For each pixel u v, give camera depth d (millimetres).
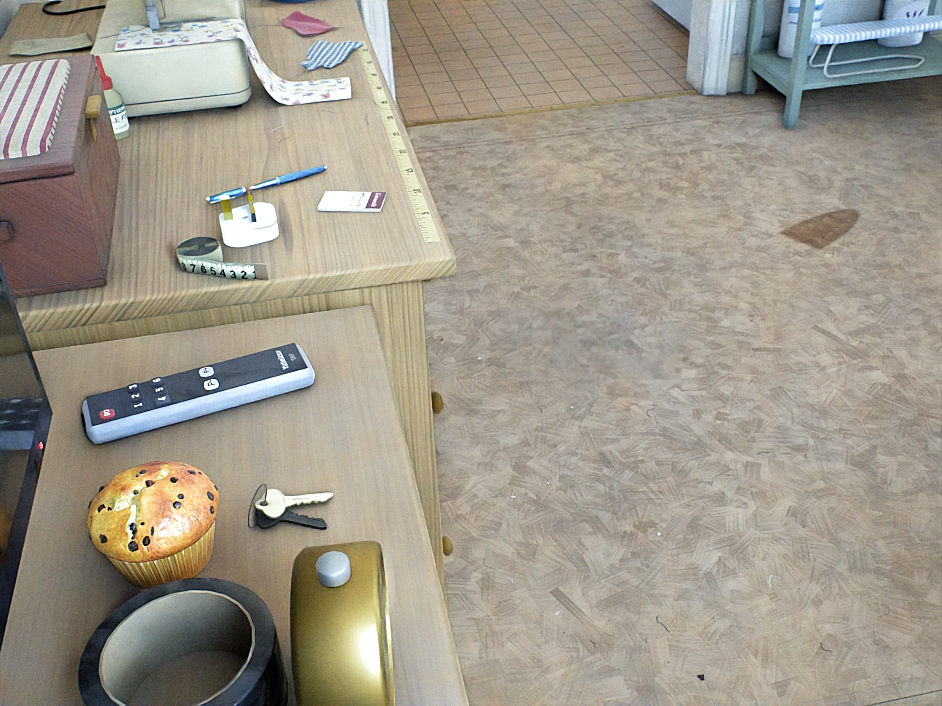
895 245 2378
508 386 1982
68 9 1601
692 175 2725
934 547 1595
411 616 598
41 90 935
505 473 1774
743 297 2216
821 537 1622
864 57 3049
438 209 2616
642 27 3775
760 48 3128
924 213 2501
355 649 463
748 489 1719
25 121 872
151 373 812
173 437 744
